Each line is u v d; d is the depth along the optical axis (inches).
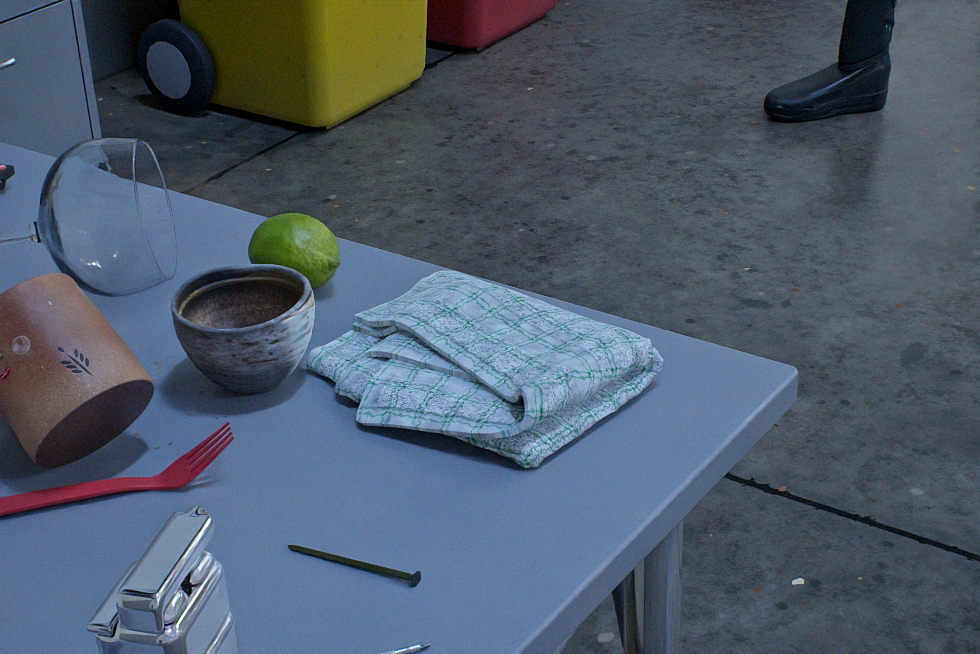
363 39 133.37
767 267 110.96
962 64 142.80
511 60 147.46
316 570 36.22
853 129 131.10
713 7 158.30
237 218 52.16
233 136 134.20
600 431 40.70
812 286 108.40
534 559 36.30
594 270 111.44
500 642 33.91
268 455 40.27
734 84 140.50
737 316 105.22
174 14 151.62
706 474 39.50
